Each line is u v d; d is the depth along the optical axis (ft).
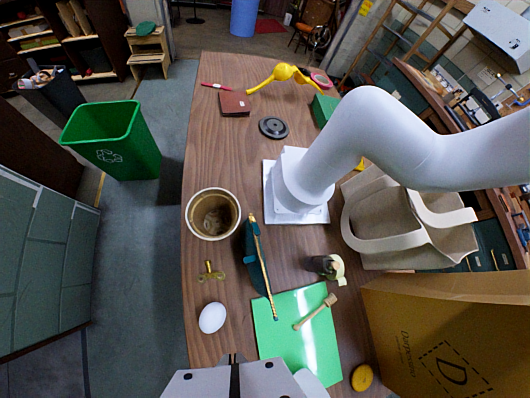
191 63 5.639
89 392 1.493
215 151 1.330
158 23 4.050
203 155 1.288
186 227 1.036
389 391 0.801
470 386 0.354
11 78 2.668
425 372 0.568
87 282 2.215
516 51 1.545
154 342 2.232
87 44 3.463
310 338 0.884
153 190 3.389
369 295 1.030
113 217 2.925
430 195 1.011
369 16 4.587
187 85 5.028
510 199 2.214
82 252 2.240
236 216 0.929
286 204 1.151
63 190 2.505
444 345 0.514
